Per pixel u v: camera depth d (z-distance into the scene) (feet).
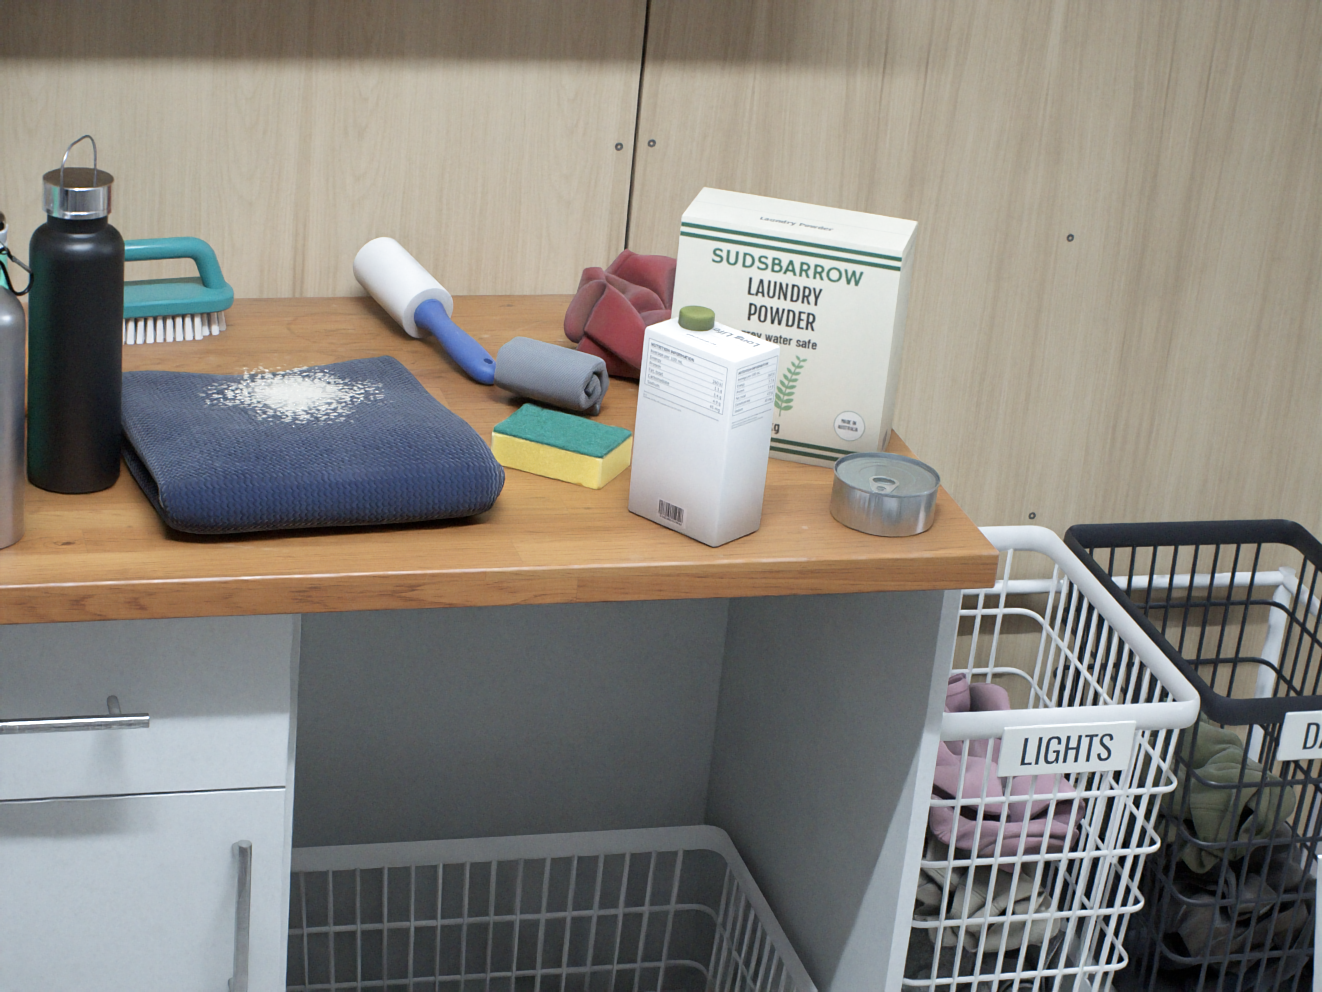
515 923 10.047
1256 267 10.102
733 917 10.195
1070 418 10.184
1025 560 10.395
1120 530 10.215
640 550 7.811
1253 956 9.625
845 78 9.413
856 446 8.359
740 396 7.696
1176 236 9.970
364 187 9.174
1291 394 10.368
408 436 7.847
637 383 8.857
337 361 8.812
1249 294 10.143
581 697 10.119
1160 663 9.326
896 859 8.682
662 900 10.576
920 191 9.657
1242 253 10.064
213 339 8.888
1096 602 9.765
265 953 8.135
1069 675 9.966
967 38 9.455
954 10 9.400
